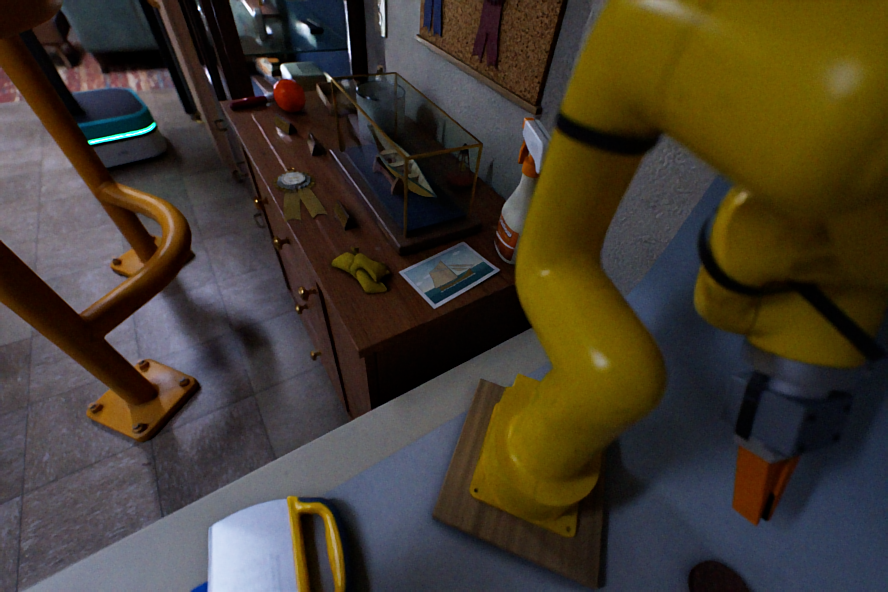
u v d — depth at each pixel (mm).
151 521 1021
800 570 428
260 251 1751
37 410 1179
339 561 384
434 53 870
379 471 466
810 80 120
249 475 448
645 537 449
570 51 581
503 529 426
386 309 576
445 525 435
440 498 441
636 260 612
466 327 679
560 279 307
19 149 2075
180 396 1225
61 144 1195
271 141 872
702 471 493
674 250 522
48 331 884
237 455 1155
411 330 561
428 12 815
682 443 513
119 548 390
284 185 756
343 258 611
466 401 543
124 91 2106
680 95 164
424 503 447
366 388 650
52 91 1117
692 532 458
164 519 410
